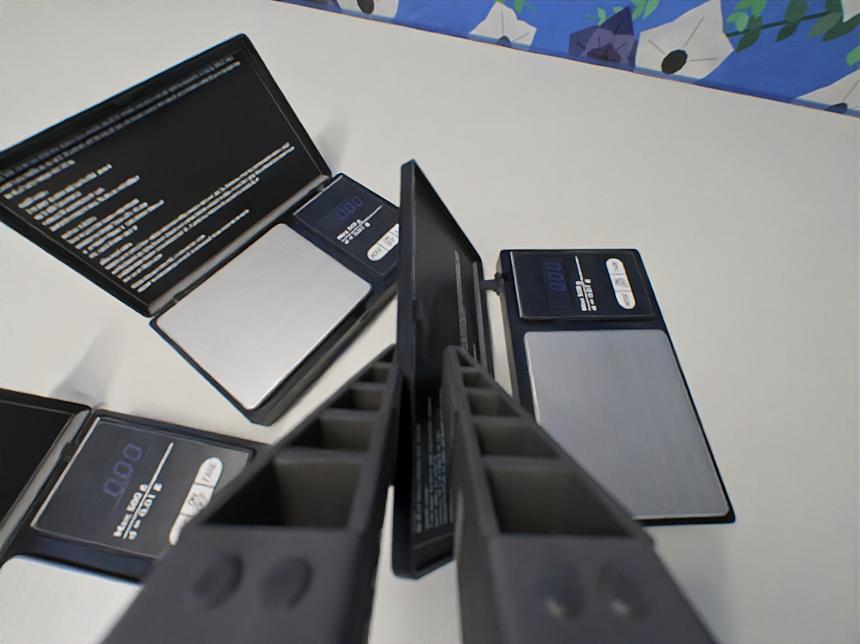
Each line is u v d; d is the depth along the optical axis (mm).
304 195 195
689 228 197
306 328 146
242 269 158
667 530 129
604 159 221
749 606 119
